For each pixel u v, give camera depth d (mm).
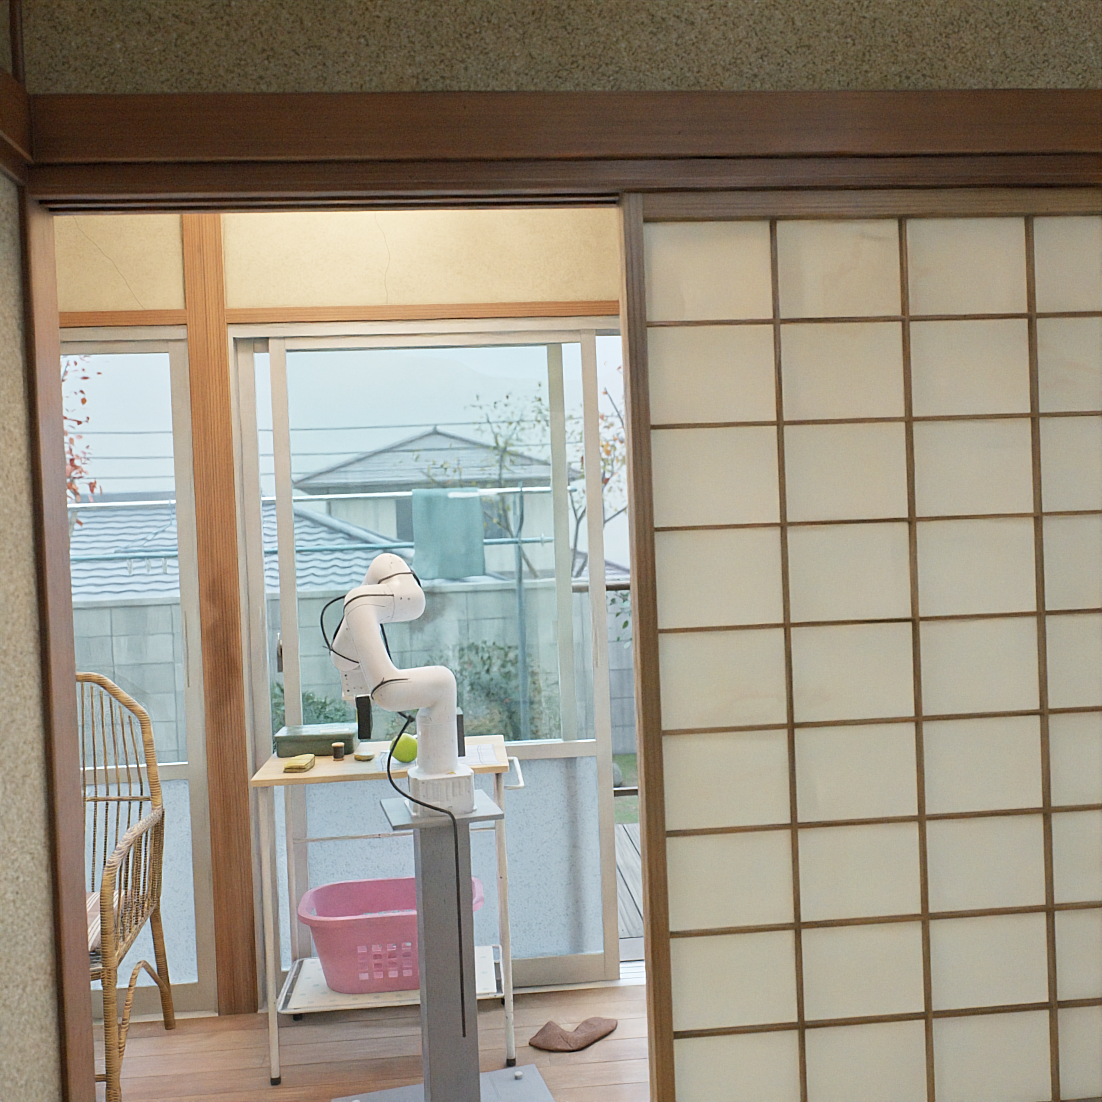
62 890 1536
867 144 1598
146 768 2713
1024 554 1692
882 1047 1685
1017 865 1699
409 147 1542
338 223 2838
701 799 1655
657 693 1618
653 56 1596
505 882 2496
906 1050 1689
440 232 2861
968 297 1678
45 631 1524
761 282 1650
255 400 2873
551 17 1583
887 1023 1685
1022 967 1703
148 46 1535
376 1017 2786
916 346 1672
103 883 2221
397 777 2455
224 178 1535
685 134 1575
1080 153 1638
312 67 1555
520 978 2922
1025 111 1618
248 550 2877
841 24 1620
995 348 1683
